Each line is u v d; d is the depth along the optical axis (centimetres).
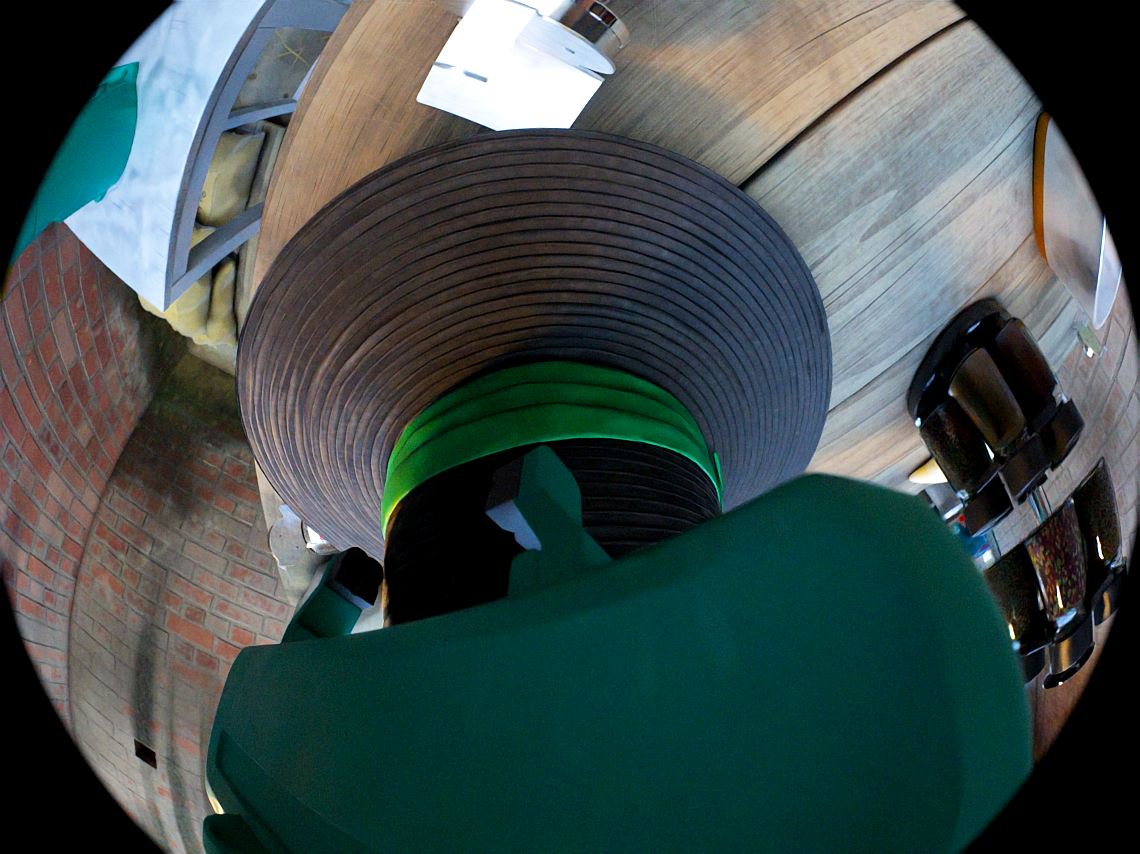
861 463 27.0
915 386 18.2
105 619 39.0
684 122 9.4
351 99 7.8
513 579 5.4
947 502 70.5
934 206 9.0
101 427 57.2
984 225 8.1
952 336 13.9
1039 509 7.8
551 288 12.1
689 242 11.1
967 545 151.2
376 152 9.8
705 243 11.1
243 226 32.8
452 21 6.1
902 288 13.3
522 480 7.8
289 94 52.4
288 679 5.2
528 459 8.3
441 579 9.3
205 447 113.9
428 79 7.8
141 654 47.6
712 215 10.3
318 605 9.8
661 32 6.6
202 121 10.2
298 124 7.9
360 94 7.8
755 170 10.6
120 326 56.9
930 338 15.6
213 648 77.3
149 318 75.7
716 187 9.4
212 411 122.9
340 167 10.0
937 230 10.0
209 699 62.7
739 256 11.6
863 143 8.2
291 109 49.3
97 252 11.8
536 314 12.8
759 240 11.1
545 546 5.6
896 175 8.7
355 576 10.8
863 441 24.4
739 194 9.6
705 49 6.9
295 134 8.2
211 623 82.3
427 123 9.3
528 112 9.3
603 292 12.5
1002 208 6.4
